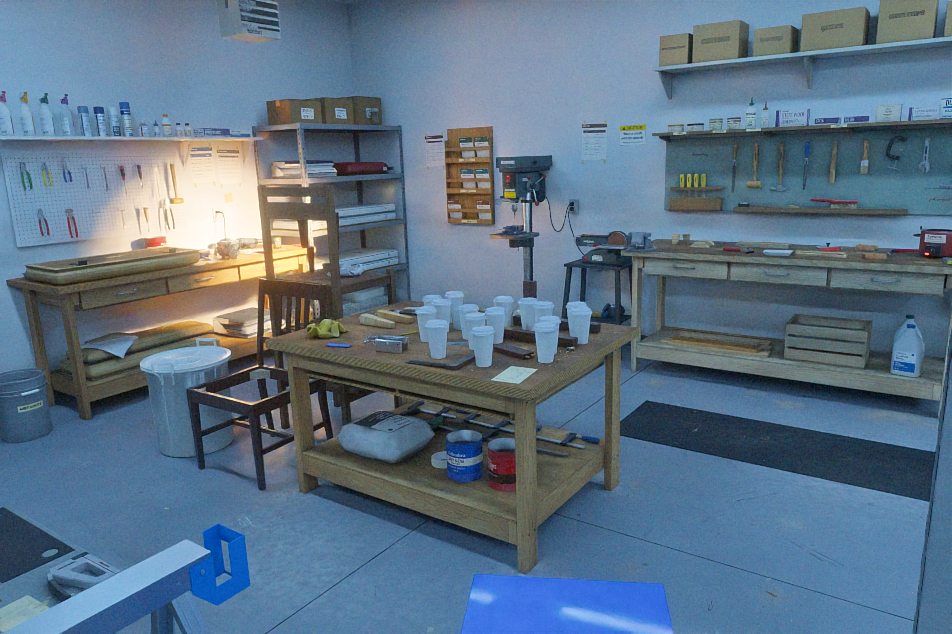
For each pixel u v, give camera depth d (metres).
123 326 5.098
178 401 3.628
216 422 3.755
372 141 6.733
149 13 5.019
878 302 4.517
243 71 5.711
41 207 4.537
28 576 1.888
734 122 4.638
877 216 4.422
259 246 5.784
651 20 4.983
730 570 2.565
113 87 4.863
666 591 2.455
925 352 4.422
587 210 5.573
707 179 4.962
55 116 4.574
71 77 4.630
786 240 4.762
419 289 6.771
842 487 3.161
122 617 1.361
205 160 5.508
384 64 6.457
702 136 4.942
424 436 3.135
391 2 6.268
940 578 0.413
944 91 4.096
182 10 5.223
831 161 4.445
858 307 4.590
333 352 2.862
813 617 2.295
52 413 4.461
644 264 4.709
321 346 2.961
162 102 5.168
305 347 2.953
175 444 3.692
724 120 4.835
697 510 3.000
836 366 4.219
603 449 3.165
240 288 5.905
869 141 4.346
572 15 5.314
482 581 1.435
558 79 5.487
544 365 2.591
